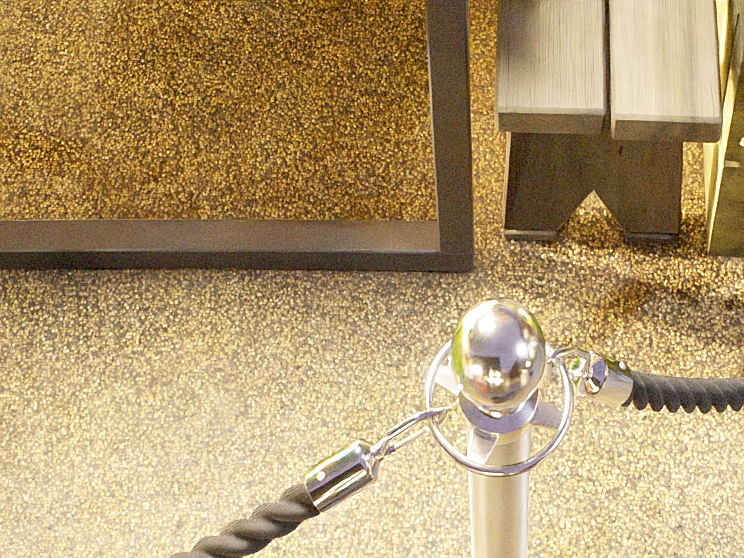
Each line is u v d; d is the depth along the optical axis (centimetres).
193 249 220.1
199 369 218.7
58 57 238.9
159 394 217.1
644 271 225.9
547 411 115.8
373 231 221.5
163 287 223.5
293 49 239.7
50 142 232.8
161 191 229.6
